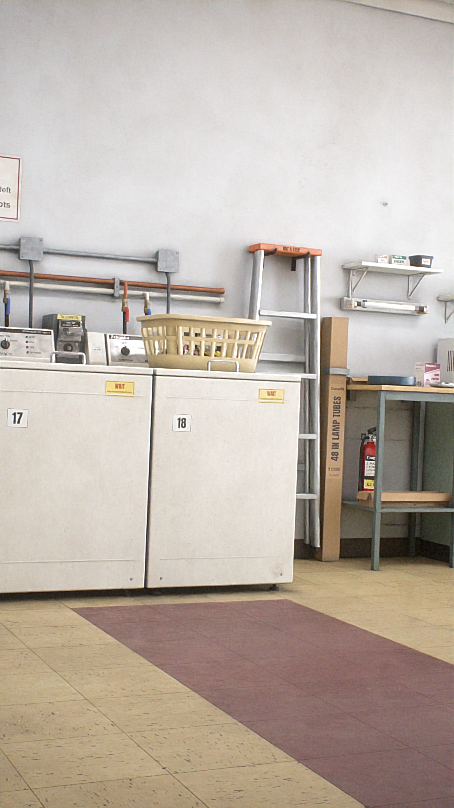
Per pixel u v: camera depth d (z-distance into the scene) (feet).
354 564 18.461
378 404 17.895
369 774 8.049
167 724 9.072
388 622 13.676
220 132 18.136
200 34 17.958
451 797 7.643
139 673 10.690
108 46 17.338
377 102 19.322
